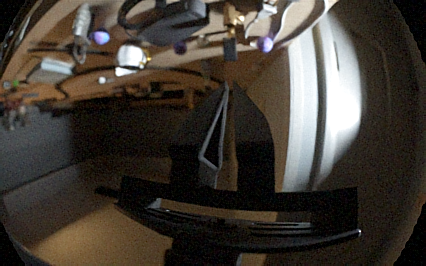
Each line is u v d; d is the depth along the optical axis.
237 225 0.079
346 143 0.321
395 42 0.225
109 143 3.504
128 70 0.336
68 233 0.796
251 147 0.066
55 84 0.466
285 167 0.336
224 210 1.512
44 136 1.654
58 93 0.674
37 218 0.734
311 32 0.289
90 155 2.927
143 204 0.096
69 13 0.125
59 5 0.094
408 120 0.271
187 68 0.529
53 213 0.945
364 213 0.341
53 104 1.124
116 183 1.978
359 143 0.325
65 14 0.121
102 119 3.321
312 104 0.316
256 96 0.672
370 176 0.327
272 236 0.058
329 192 0.055
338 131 0.319
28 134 1.290
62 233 0.759
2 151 0.677
